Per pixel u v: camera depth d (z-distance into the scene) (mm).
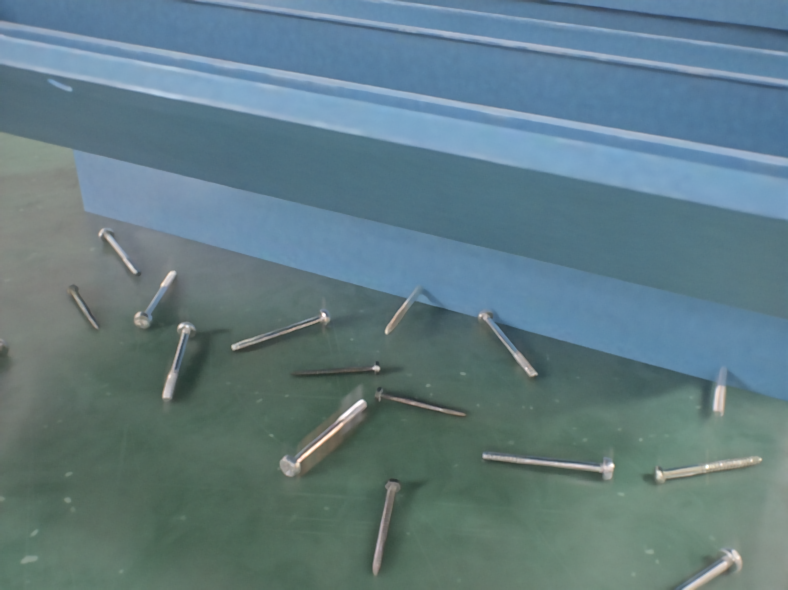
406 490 305
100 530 283
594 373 376
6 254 451
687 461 326
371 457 320
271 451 321
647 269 188
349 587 266
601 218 155
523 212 169
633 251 174
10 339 380
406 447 326
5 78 193
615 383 370
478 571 274
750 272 162
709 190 127
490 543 285
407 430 335
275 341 388
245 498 298
